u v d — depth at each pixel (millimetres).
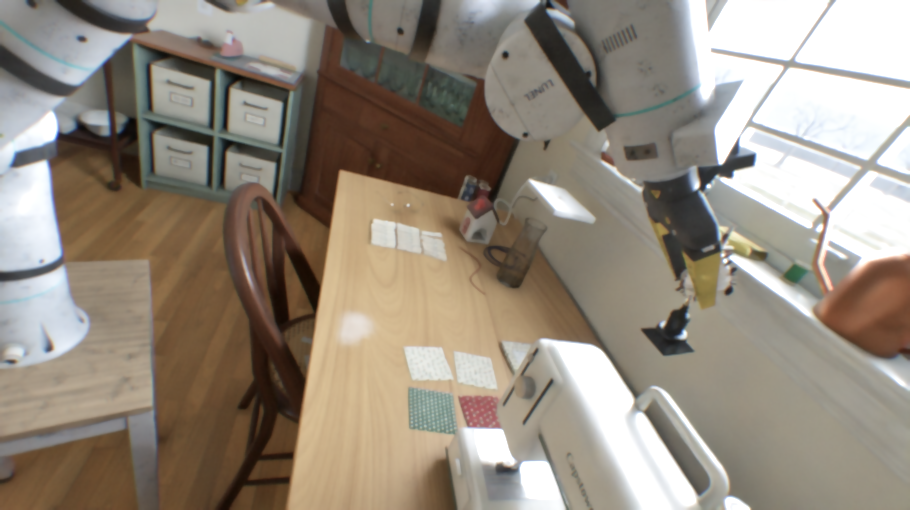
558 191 1224
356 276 980
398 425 674
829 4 823
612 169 1166
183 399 1357
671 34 314
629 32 317
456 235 1360
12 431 561
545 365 487
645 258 1048
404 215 1353
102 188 2147
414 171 2114
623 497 356
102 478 1103
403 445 647
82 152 2363
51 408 600
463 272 1169
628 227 1112
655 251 1008
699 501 374
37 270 594
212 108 2173
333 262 996
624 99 354
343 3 422
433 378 787
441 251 1224
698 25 320
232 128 2214
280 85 2082
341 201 1283
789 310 668
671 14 307
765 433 715
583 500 391
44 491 1039
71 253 1713
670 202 423
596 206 1277
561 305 1202
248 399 1373
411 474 611
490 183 1982
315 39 2341
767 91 912
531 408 493
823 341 621
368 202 1343
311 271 1184
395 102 2060
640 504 351
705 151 343
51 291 631
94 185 2146
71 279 801
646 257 1046
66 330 678
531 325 1059
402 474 606
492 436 626
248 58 2222
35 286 604
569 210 1096
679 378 893
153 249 1897
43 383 625
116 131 2011
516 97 363
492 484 558
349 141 2308
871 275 583
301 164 2731
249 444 1115
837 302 616
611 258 1169
